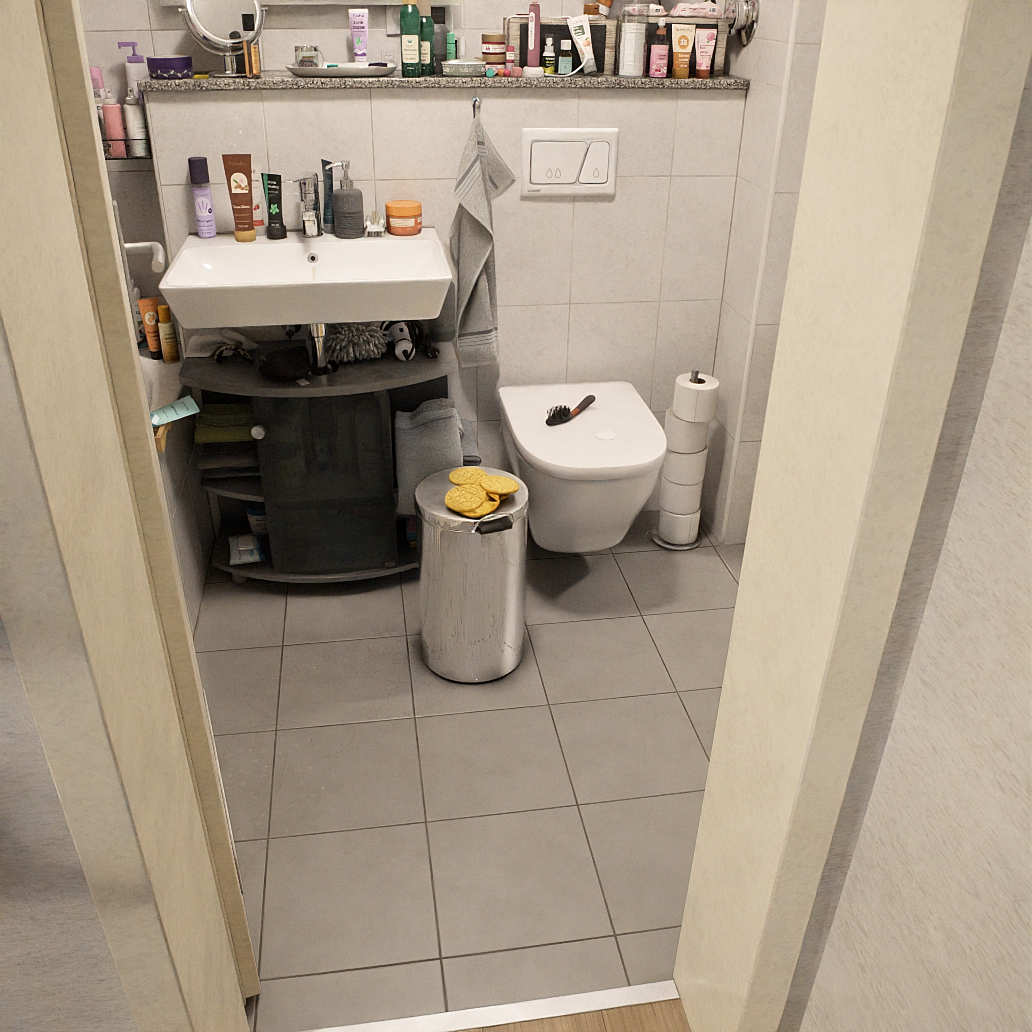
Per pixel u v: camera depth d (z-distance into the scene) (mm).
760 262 2345
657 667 2259
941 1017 953
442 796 1892
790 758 1040
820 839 1078
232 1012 1316
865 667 953
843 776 1030
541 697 2159
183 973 1046
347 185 2221
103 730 839
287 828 1812
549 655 2293
